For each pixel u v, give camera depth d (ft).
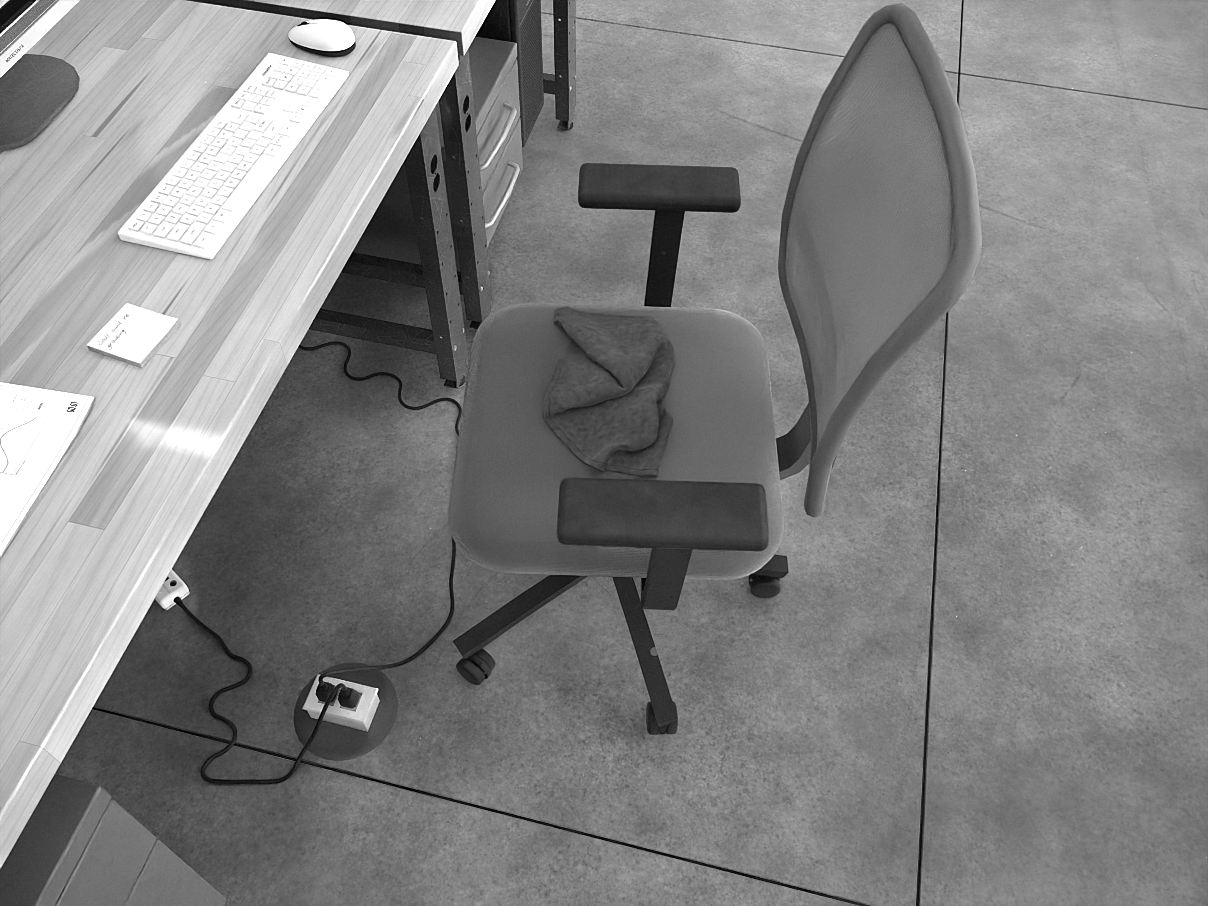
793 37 9.801
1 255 4.274
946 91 3.555
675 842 5.269
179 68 5.103
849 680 5.820
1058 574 6.256
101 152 4.694
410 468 6.680
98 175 4.595
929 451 6.815
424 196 5.693
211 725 5.616
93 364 3.916
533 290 7.687
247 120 4.758
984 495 6.605
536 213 8.216
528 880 5.148
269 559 6.254
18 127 4.736
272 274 4.225
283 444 6.786
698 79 9.363
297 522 6.418
